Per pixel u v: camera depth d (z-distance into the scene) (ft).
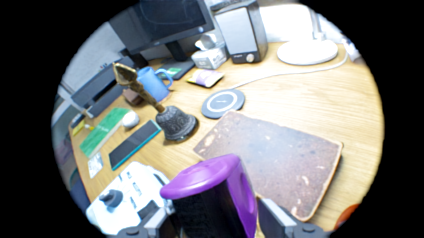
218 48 1.339
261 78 1.064
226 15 0.947
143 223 0.204
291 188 0.450
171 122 0.838
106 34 2.628
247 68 1.231
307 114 0.723
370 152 0.489
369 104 0.612
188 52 2.219
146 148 1.025
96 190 0.936
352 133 0.571
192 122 0.934
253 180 0.515
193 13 1.046
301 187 0.440
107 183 0.940
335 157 0.455
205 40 1.353
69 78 2.389
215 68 1.414
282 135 0.588
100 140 1.321
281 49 1.123
